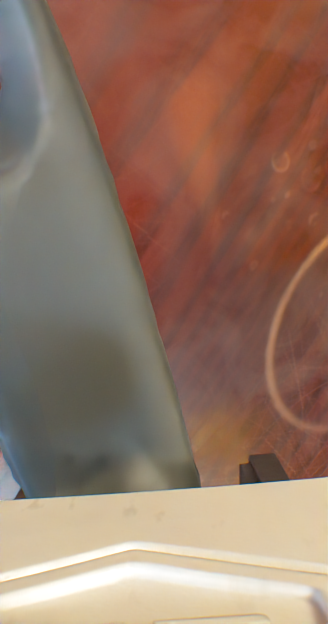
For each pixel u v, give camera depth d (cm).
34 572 6.9
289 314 23.8
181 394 23.6
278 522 7.6
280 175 21.4
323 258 23.3
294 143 21.1
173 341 22.6
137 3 17.9
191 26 18.6
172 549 7.2
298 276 23.2
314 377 25.4
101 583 6.8
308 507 8.0
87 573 6.7
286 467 26.8
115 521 8.0
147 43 18.4
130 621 6.0
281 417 25.6
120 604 6.3
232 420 24.9
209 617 5.7
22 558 7.2
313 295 23.8
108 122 19.0
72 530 7.9
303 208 22.2
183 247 21.3
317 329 24.5
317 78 20.5
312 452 27.0
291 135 21.0
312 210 22.4
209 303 22.5
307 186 21.9
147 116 19.3
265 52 19.6
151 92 19.0
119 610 6.2
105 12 17.7
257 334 23.7
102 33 17.9
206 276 22.0
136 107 19.0
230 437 25.2
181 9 18.3
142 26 18.2
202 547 7.1
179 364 23.1
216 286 22.3
